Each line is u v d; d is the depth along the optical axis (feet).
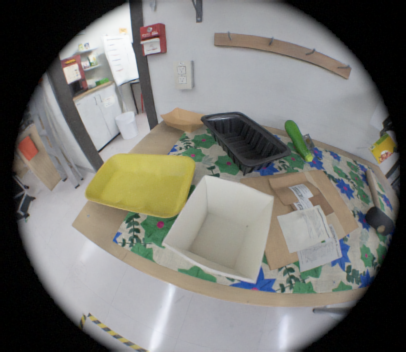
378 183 1.063
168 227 0.817
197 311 2.152
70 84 3.056
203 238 0.768
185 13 0.922
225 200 0.773
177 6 0.850
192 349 1.551
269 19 0.800
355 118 1.175
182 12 0.914
